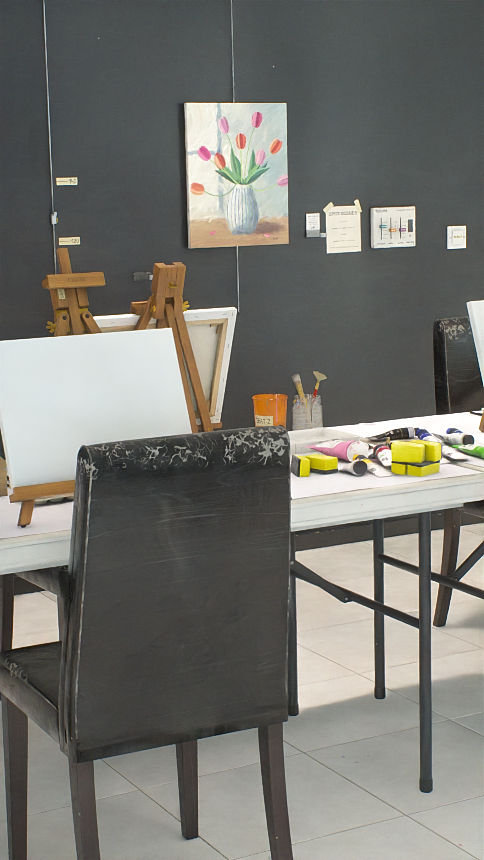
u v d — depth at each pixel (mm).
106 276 5378
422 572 3497
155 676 2785
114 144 5328
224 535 2761
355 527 5997
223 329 3734
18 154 5170
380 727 4006
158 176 5422
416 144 5917
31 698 2932
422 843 3313
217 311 3700
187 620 2778
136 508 2668
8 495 3349
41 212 5234
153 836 3379
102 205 5336
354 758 3799
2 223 5174
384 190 5876
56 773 3748
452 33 5930
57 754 3871
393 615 3620
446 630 4836
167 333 3249
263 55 5557
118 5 5270
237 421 5701
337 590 3760
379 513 3335
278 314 5725
